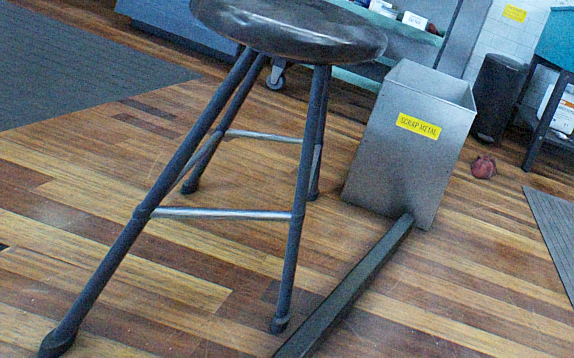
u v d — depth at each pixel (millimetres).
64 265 428
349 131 1074
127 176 593
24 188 504
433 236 744
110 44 1027
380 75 1354
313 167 575
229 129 589
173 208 396
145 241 495
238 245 546
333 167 852
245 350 413
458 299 606
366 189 743
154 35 1223
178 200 585
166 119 786
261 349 421
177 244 509
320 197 728
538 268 774
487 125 1454
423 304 569
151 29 1222
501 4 1840
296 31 358
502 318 603
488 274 695
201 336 410
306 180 461
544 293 703
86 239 467
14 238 436
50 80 760
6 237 433
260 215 436
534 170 1352
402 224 698
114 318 395
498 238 826
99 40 1025
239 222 589
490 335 561
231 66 1215
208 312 438
